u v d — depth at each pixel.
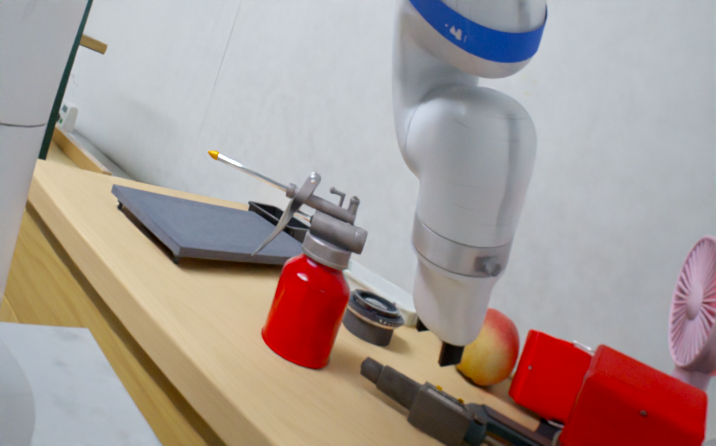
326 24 0.978
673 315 0.390
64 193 0.598
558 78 0.680
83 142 1.401
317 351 0.433
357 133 0.879
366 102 0.881
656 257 0.547
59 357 0.339
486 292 0.344
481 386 0.526
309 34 0.999
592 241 0.603
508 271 0.666
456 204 0.333
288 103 0.994
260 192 0.989
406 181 0.800
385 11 0.898
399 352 0.547
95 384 0.329
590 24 0.664
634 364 0.246
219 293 0.517
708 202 0.520
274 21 1.069
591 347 0.571
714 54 0.547
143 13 1.408
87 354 0.359
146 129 1.276
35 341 0.343
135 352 0.431
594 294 0.586
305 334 0.430
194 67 1.206
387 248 0.794
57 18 0.145
